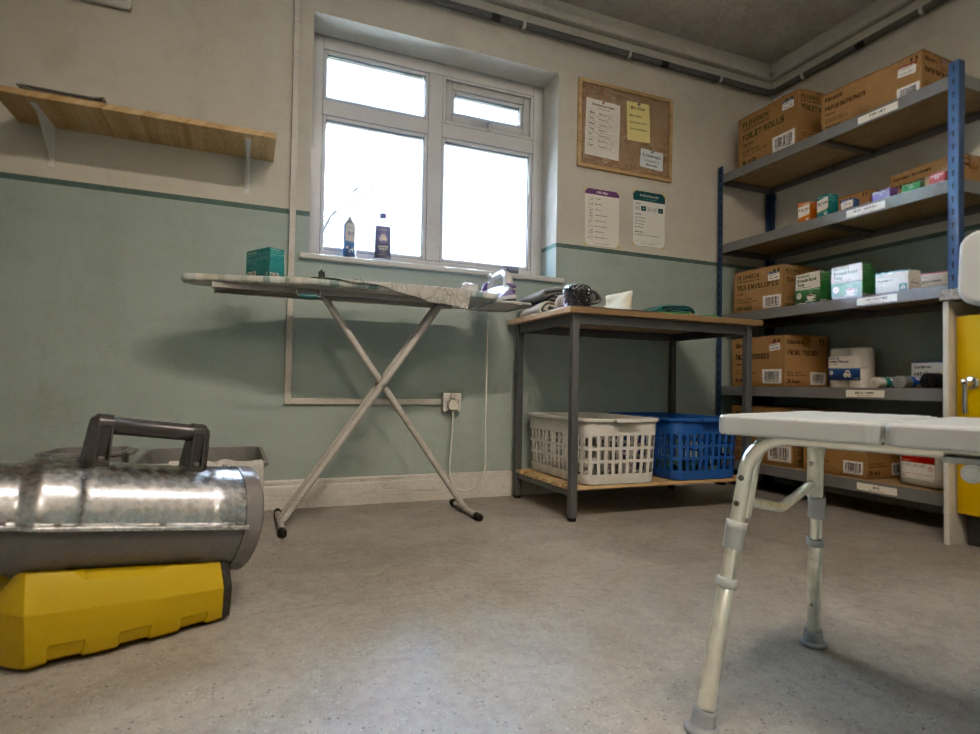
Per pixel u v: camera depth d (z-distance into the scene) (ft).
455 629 4.195
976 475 2.400
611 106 10.230
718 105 11.199
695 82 10.996
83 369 7.240
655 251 10.578
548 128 10.172
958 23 8.664
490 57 9.450
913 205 8.360
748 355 8.813
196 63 7.783
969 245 3.687
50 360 7.116
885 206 8.175
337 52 9.024
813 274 9.401
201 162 7.782
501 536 6.802
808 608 4.012
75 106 6.597
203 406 7.735
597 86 10.130
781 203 11.400
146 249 7.521
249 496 4.343
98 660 3.659
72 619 3.561
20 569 3.485
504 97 10.126
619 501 9.040
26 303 7.037
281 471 8.088
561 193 9.858
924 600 4.996
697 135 10.992
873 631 4.322
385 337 8.673
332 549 6.150
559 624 4.318
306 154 8.293
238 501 4.282
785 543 6.750
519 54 9.605
